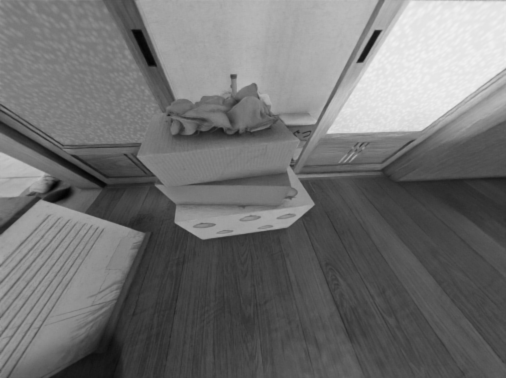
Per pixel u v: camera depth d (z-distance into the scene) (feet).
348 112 1.929
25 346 0.939
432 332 1.511
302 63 3.111
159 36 2.625
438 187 2.882
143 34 1.081
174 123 0.772
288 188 1.067
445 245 2.115
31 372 0.960
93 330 1.361
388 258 1.994
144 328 1.527
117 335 1.492
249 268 1.908
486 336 1.493
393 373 1.332
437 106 1.928
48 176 2.931
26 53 1.162
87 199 2.659
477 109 1.888
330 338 1.481
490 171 2.826
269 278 1.833
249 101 0.781
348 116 1.984
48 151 2.046
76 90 1.415
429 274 1.866
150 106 1.596
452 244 2.125
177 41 2.696
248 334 1.499
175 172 0.898
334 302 1.674
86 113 1.623
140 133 1.901
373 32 1.225
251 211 1.350
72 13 0.998
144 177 2.742
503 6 1.162
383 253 2.038
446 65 1.508
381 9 1.114
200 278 1.831
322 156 2.723
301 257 2.001
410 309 1.634
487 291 1.747
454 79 1.636
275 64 3.099
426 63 1.481
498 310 1.630
